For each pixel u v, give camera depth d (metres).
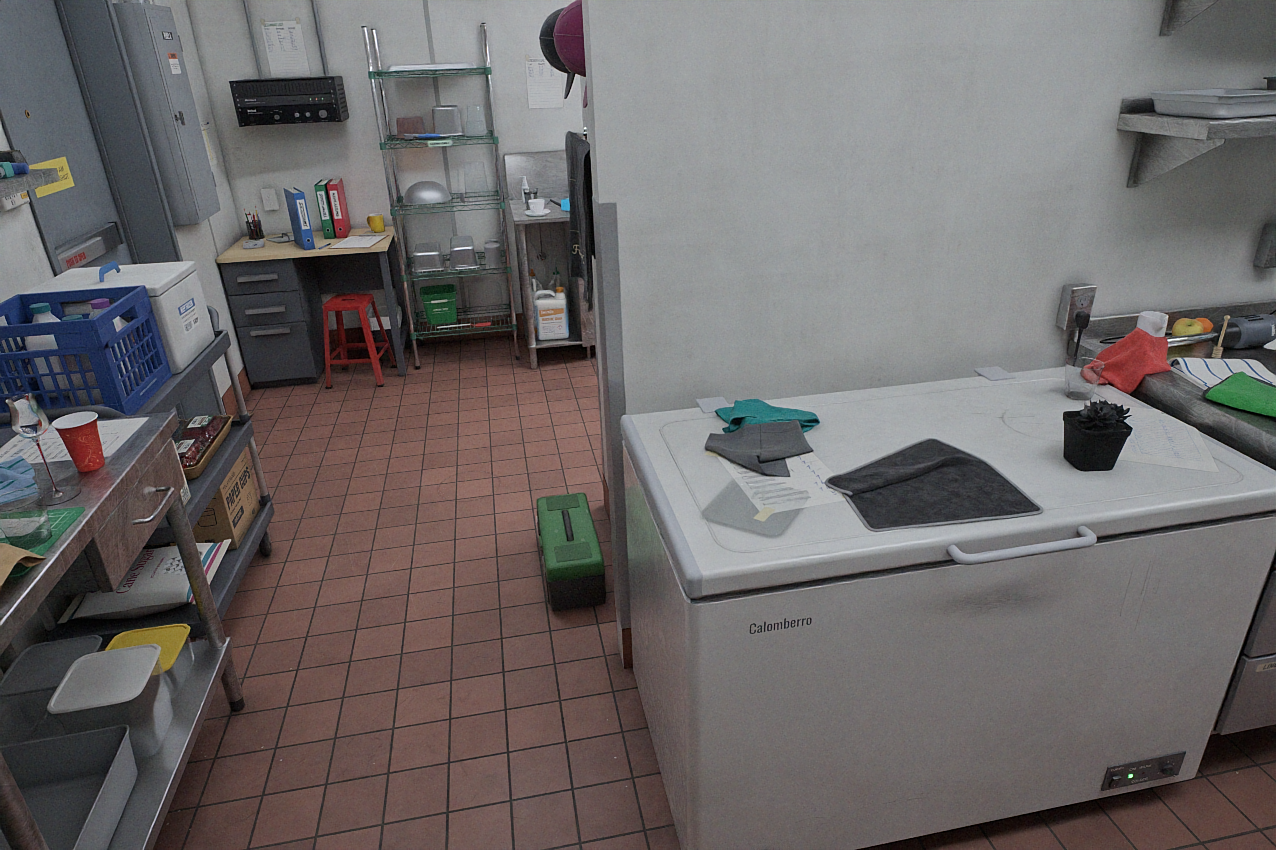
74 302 2.254
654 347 1.973
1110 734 1.734
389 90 4.473
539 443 3.742
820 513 1.501
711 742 1.510
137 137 3.396
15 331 1.934
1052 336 2.187
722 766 1.542
